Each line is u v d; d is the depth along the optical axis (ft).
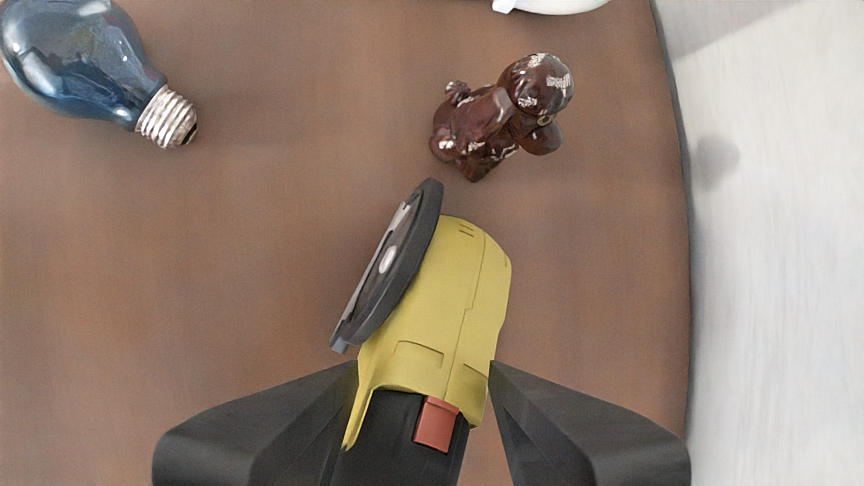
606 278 0.856
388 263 0.581
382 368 0.443
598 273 0.851
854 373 0.577
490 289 0.531
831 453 0.612
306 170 0.723
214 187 0.686
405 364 0.431
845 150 0.569
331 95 0.733
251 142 0.701
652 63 0.904
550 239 0.826
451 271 0.517
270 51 0.708
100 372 0.629
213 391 0.679
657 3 0.940
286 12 0.714
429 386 0.424
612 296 0.860
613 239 0.861
